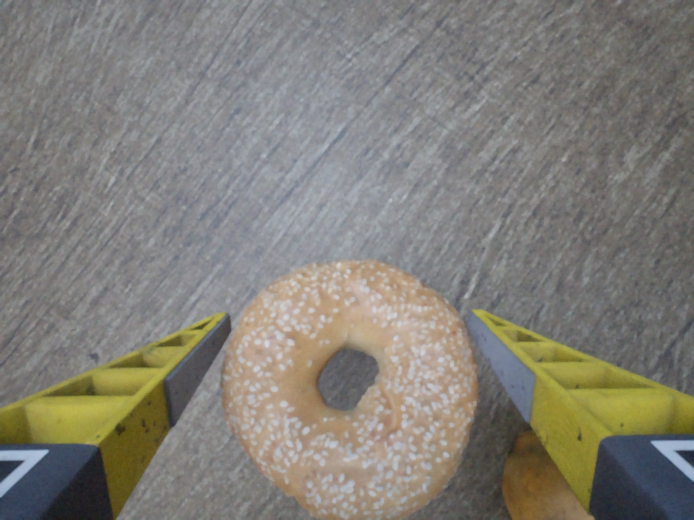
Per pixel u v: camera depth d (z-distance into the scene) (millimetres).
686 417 84
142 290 253
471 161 246
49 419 86
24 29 267
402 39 253
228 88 257
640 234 239
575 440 80
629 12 247
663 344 234
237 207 252
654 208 239
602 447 71
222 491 243
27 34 267
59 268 256
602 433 72
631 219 240
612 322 237
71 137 261
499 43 250
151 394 90
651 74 244
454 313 142
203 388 247
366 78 253
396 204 247
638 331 236
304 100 254
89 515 68
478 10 252
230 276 250
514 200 244
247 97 256
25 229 259
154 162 257
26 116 263
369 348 138
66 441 87
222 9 261
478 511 234
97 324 253
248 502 242
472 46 251
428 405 119
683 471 63
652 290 237
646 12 246
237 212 252
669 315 235
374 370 242
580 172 243
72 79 263
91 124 261
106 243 256
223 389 126
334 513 111
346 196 249
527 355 106
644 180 240
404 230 246
